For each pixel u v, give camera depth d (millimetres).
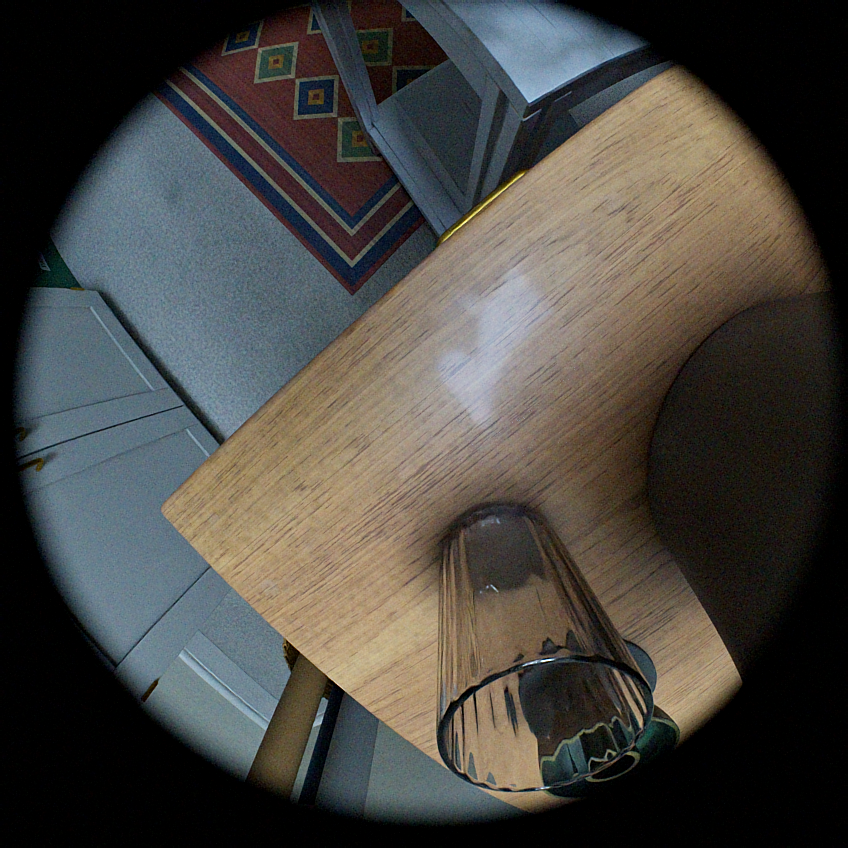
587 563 193
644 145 154
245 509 192
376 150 838
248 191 904
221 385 999
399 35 818
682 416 155
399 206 901
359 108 658
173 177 898
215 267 941
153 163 891
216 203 911
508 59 188
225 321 967
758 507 99
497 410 179
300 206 906
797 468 88
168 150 884
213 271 943
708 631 200
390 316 172
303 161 885
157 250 935
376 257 925
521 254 166
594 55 185
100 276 951
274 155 883
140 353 882
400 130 733
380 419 181
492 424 180
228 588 670
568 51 186
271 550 196
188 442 849
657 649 203
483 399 178
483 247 166
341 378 178
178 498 193
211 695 1035
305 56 832
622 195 159
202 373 994
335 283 942
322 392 180
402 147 740
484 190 352
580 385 176
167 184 902
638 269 165
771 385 111
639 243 163
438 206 760
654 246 163
